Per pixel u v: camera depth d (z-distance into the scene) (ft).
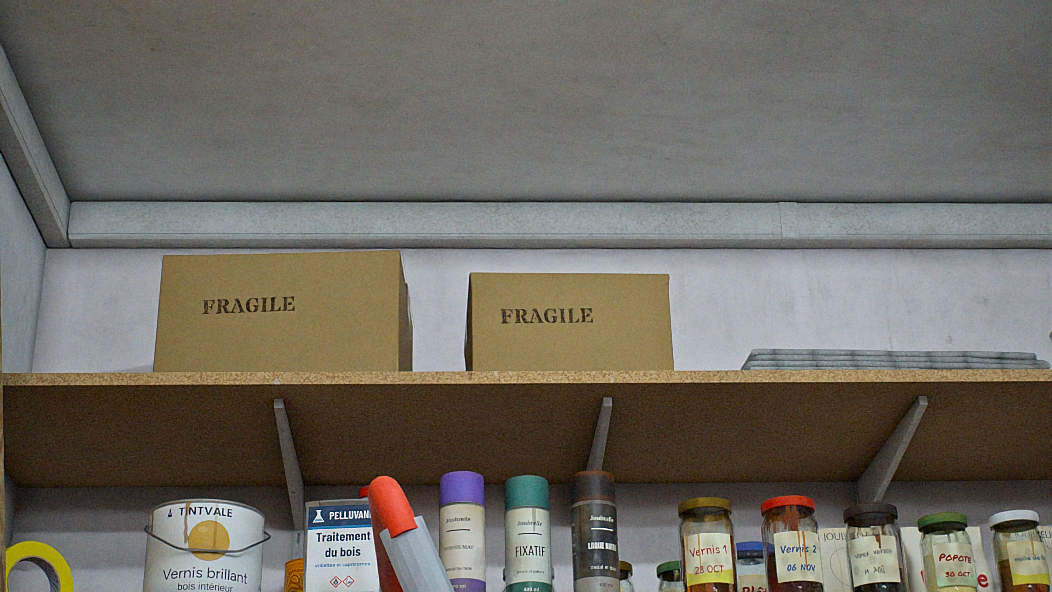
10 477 8.320
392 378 7.304
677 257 9.315
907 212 9.358
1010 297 9.305
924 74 8.173
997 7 7.660
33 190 8.535
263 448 8.018
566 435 7.955
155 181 8.970
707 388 7.436
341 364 7.525
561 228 9.201
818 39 7.867
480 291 7.695
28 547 7.215
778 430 7.964
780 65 8.066
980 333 9.193
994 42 7.927
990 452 8.336
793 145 8.783
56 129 8.449
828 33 7.822
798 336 9.129
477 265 9.229
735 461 8.367
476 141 8.663
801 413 7.758
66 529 8.431
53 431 7.733
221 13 7.552
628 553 8.521
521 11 7.596
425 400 7.486
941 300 9.275
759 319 9.165
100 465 8.185
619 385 7.377
